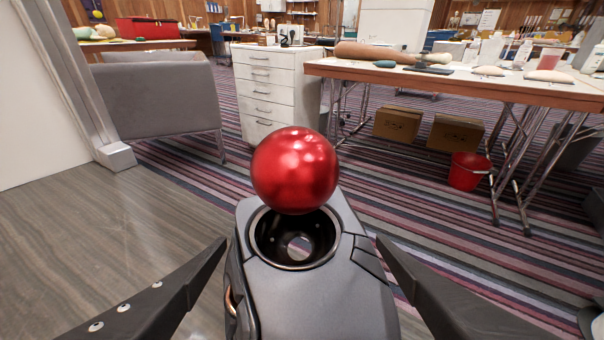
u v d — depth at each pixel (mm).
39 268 240
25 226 288
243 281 109
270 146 100
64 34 323
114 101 1310
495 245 1187
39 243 267
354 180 1656
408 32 1689
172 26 2667
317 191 100
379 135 2341
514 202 1491
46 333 191
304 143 99
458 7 11913
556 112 3211
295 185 96
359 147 2112
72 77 348
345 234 131
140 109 1378
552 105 923
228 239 279
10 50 313
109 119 395
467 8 11760
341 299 108
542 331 62
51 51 317
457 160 1514
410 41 1707
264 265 110
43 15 308
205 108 1521
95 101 372
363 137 2307
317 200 103
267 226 147
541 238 1236
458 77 1069
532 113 1290
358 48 1456
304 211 106
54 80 345
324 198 105
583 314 898
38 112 351
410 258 103
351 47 1475
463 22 12040
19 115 336
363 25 1817
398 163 1881
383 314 115
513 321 66
